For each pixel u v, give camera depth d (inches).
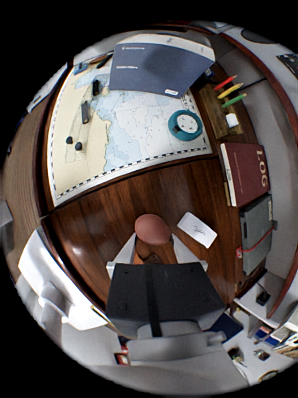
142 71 4.77
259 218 16.27
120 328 2.24
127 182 9.06
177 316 2.64
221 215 14.03
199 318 2.85
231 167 12.79
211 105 10.34
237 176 13.39
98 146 7.34
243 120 14.52
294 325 3.93
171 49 2.55
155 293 3.42
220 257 15.03
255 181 15.30
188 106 10.33
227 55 7.92
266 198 16.78
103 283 8.57
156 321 2.33
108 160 8.01
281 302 9.56
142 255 10.33
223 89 8.97
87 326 7.32
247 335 22.35
